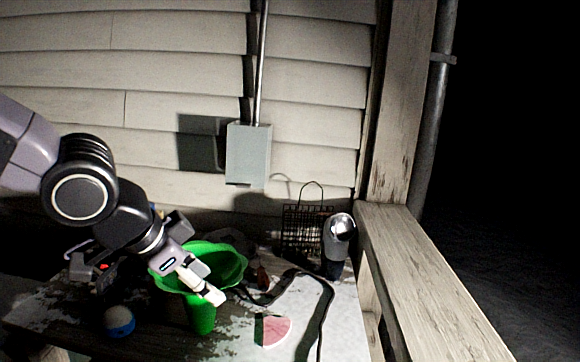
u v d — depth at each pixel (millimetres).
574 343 927
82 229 877
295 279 674
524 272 1609
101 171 203
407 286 452
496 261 1746
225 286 426
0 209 871
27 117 179
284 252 783
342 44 729
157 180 829
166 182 830
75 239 883
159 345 444
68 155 194
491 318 945
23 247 903
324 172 814
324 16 708
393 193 802
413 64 715
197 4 701
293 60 749
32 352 435
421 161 815
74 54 739
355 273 809
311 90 759
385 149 771
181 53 744
